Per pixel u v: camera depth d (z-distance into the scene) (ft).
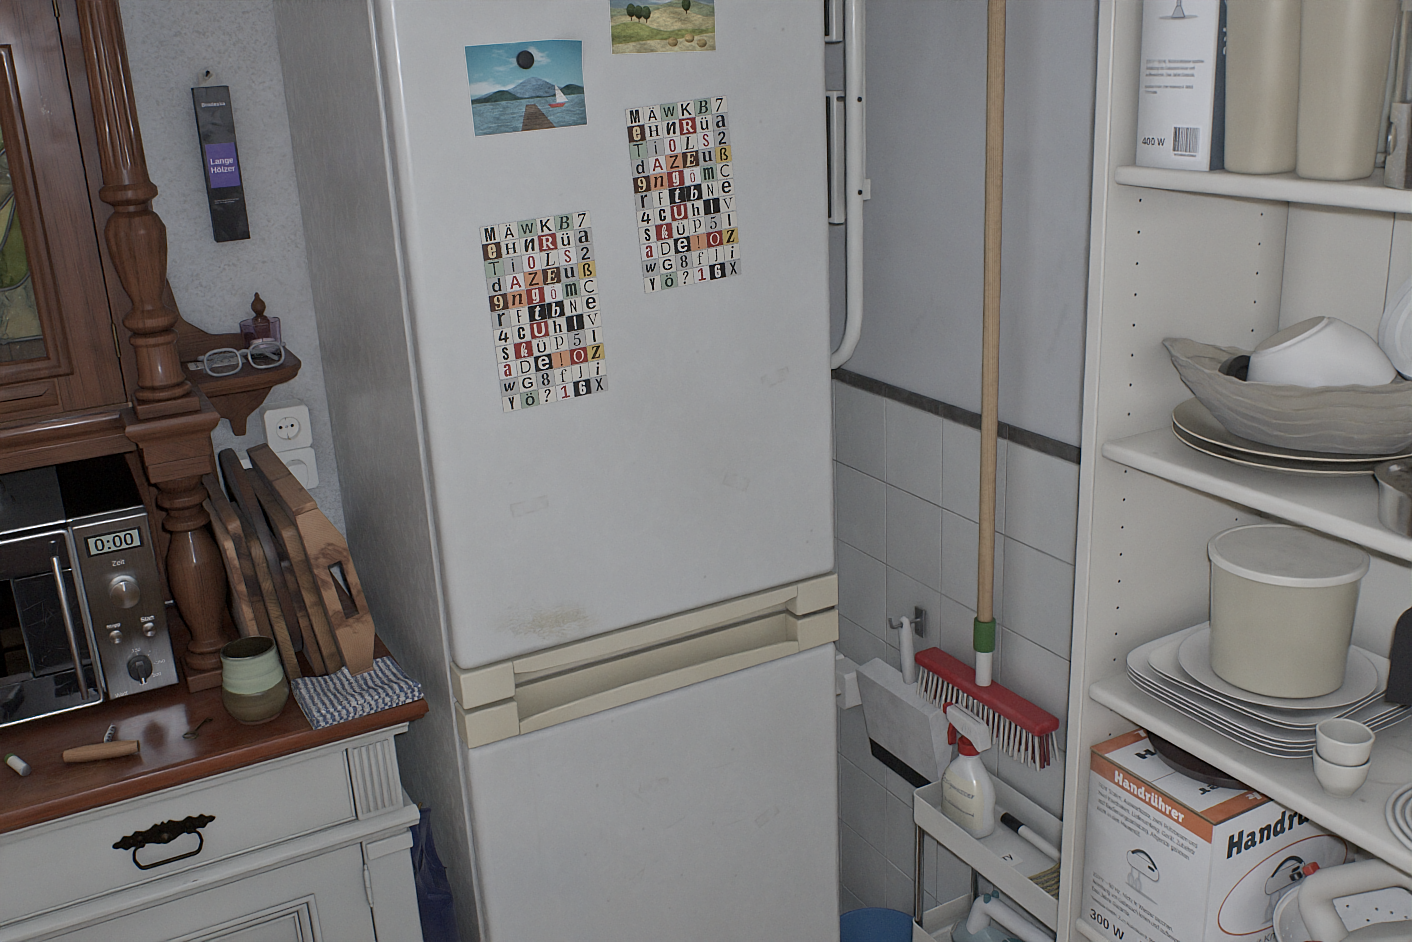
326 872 5.905
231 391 6.325
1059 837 6.486
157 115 6.418
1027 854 6.488
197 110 6.413
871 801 8.133
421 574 5.866
